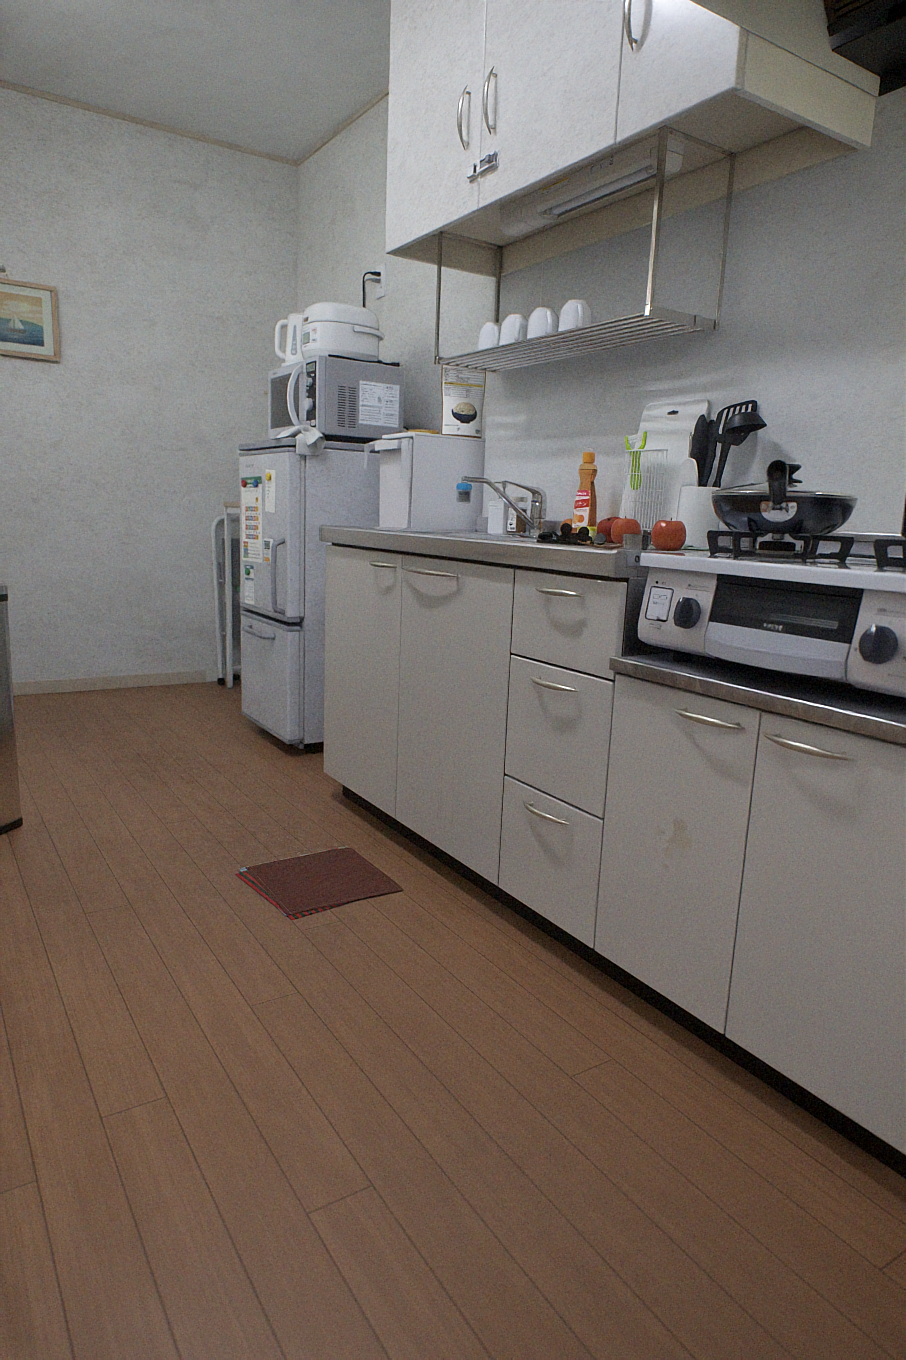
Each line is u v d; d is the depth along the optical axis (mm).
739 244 1811
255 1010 1469
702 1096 1296
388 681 2148
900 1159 1152
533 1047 1399
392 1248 1007
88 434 3655
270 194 3876
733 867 1273
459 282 2899
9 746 2178
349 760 2376
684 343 1955
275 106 3378
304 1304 932
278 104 3360
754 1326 928
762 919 1235
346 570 2304
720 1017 1315
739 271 1816
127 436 3740
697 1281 980
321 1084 1288
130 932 1716
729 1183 1128
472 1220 1052
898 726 1028
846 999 1130
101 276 3570
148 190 3605
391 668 2130
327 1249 1002
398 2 2183
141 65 3102
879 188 1552
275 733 3013
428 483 2606
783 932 1206
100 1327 896
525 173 1812
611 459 2180
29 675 3706
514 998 1538
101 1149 1141
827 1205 1098
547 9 1717
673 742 1355
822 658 1118
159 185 3624
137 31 2878
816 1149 1196
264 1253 993
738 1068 1367
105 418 3679
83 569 3744
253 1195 1076
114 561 3808
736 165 1789
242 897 1888
